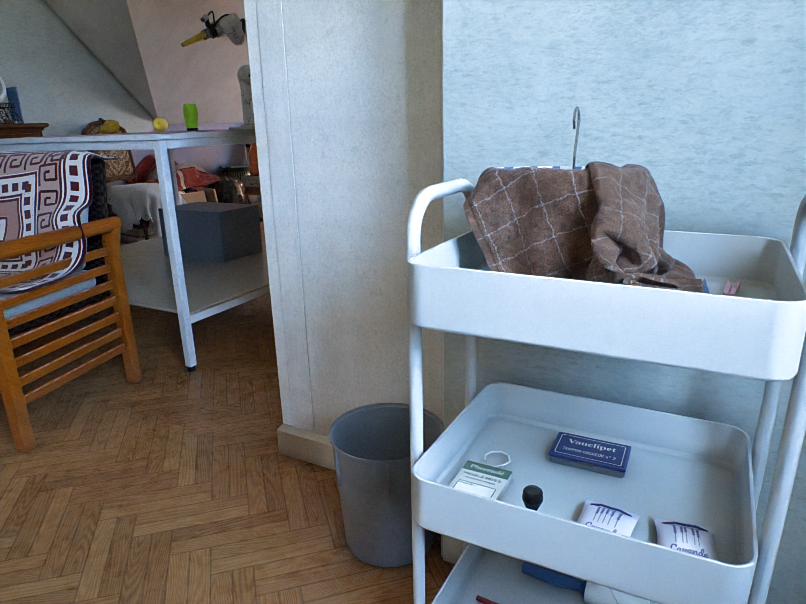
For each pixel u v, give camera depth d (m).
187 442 1.682
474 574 1.033
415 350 0.743
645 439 0.903
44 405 1.924
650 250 0.635
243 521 1.339
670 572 0.605
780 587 0.894
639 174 0.682
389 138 1.199
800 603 0.886
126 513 1.372
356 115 1.220
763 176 0.756
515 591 0.992
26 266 1.846
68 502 1.415
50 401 1.952
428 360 1.308
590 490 0.805
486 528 0.703
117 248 1.950
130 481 1.498
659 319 0.539
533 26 0.839
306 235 1.373
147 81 4.589
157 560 1.219
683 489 0.800
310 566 1.197
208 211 2.853
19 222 1.858
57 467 1.565
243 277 2.599
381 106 1.187
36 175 1.829
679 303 0.527
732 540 0.699
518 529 0.682
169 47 4.447
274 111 1.313
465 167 0.950
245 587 1.144
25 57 4.046
